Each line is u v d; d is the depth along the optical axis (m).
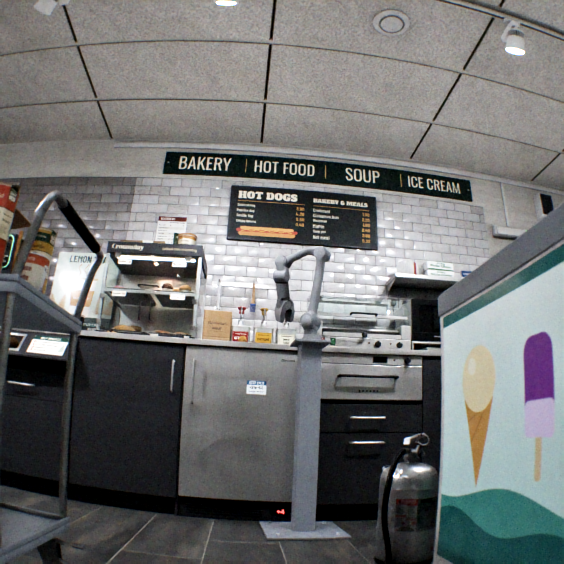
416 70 2.639
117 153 3.503
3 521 0.907
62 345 2.362
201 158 3.519
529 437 0.688
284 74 2.789
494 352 0.849
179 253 2.793
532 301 0.725
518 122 2.984
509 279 0.809
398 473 1.232
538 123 2.945
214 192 3.457
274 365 2.469
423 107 3.000
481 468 0.839
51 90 2.841
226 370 2.442
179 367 2.425
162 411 2.357
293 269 3.351
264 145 3.612
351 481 2.336
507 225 3.601
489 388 0.855
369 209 3.502
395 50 2.487
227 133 3.465
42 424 2.273
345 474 2.344
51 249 1.167
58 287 3.142
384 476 1.266
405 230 3.505
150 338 2.437
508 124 3.030
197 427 2.351
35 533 0.843
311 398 2.186
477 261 3.491
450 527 0.927
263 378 2.446
